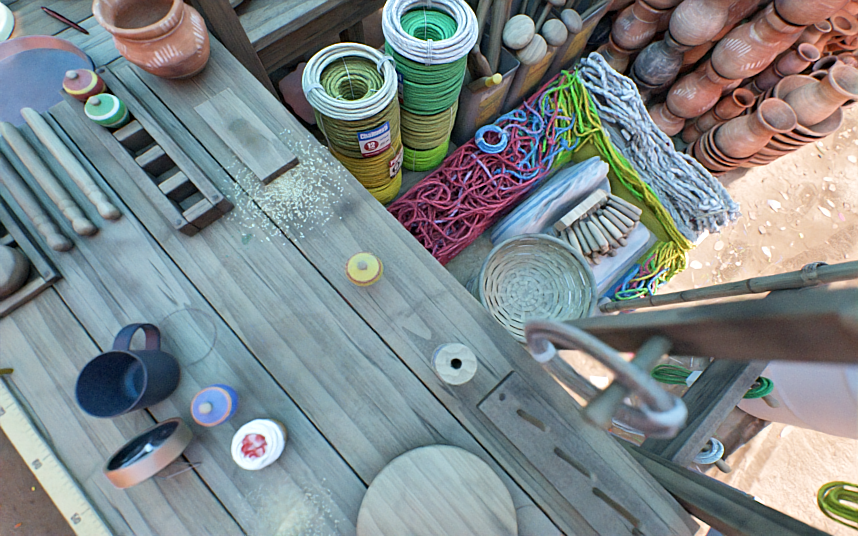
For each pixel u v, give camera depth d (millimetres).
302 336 495
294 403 477
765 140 1250
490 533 420
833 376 939
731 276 1453
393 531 413
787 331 167
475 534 419
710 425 571
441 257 1225
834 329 148
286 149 540
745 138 1258
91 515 419
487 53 1097
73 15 706
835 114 1311
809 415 1037
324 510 447
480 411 491
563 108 1298
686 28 1121
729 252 1481
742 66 1126
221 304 497
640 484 485
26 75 648
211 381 472
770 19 1014
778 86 1301
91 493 430
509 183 1308
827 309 146
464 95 1076
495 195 1243
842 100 1192
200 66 550
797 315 157
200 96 573
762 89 1453
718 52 1158
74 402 452
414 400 487
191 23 508
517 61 1087
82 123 545
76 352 466
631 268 1420
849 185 1618
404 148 1154
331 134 826
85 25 703
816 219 1559
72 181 522
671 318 235
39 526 1062
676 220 1434
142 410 457
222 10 567
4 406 439
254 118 549
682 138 1586
